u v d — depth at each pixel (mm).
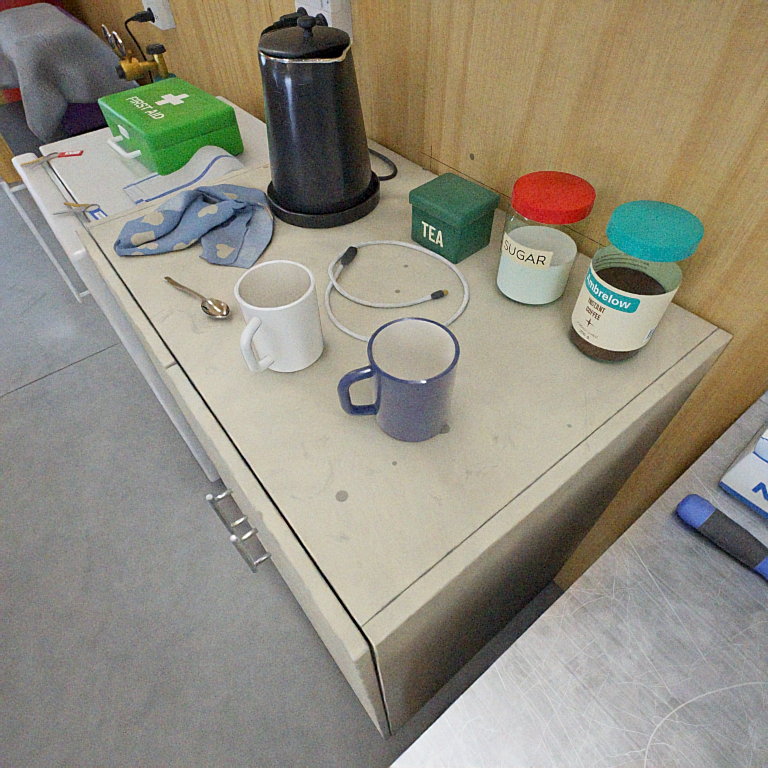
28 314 2008
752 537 424
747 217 492
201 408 511
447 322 573
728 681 378
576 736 359
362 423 489
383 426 469
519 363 534
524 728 363
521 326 572
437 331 445
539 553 659
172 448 1552
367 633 363
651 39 482
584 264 645
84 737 1065
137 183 931
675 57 474
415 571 391
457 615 527
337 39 601
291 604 1231
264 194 754
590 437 469
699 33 449
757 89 436
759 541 425
